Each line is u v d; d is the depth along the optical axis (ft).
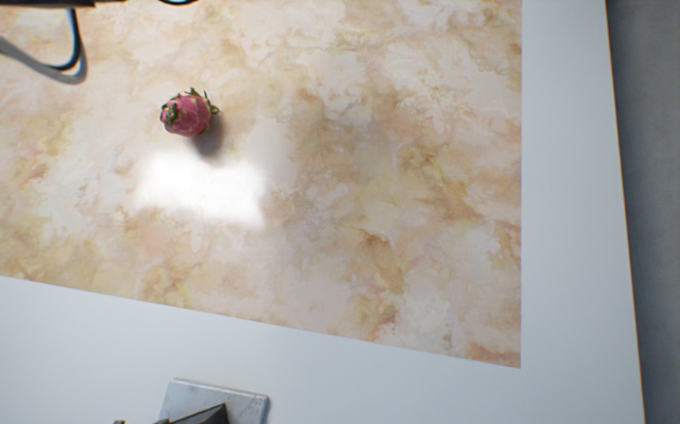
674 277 2.021
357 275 1.653
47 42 2.127
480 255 1.674
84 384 1.523
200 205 1.776
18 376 1.538
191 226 1.742
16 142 1.909
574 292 1.616
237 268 1.672
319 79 2.011
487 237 1.701
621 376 1.502
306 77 2.017
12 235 1.741
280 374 1.524
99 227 1.747
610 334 1.556
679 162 2.101
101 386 1.520
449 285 1.632
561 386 1.493
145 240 1.722
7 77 2.048
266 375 1.524
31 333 1.594
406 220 1.735
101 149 1.887
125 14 2.189
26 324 1.607
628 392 1.482
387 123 1.912
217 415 1.345
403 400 1.485
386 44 2.084
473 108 1.934
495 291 1.620
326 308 1.607
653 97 2.374
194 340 1.574
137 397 1.504
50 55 2.095
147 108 1.966
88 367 1.545
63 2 0.692
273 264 1.675
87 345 1.574
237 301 1.623
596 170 1.808
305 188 1.797
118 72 2.048
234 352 1.555
